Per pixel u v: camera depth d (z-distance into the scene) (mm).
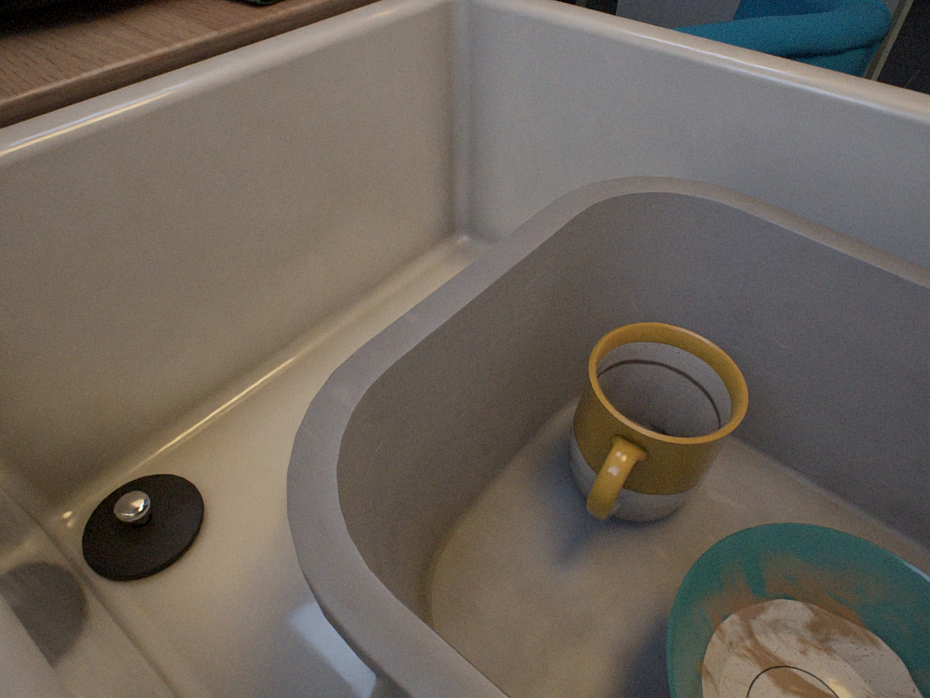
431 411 301
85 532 378
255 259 424
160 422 424
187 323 405
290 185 419
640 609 344
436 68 477
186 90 339
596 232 363
